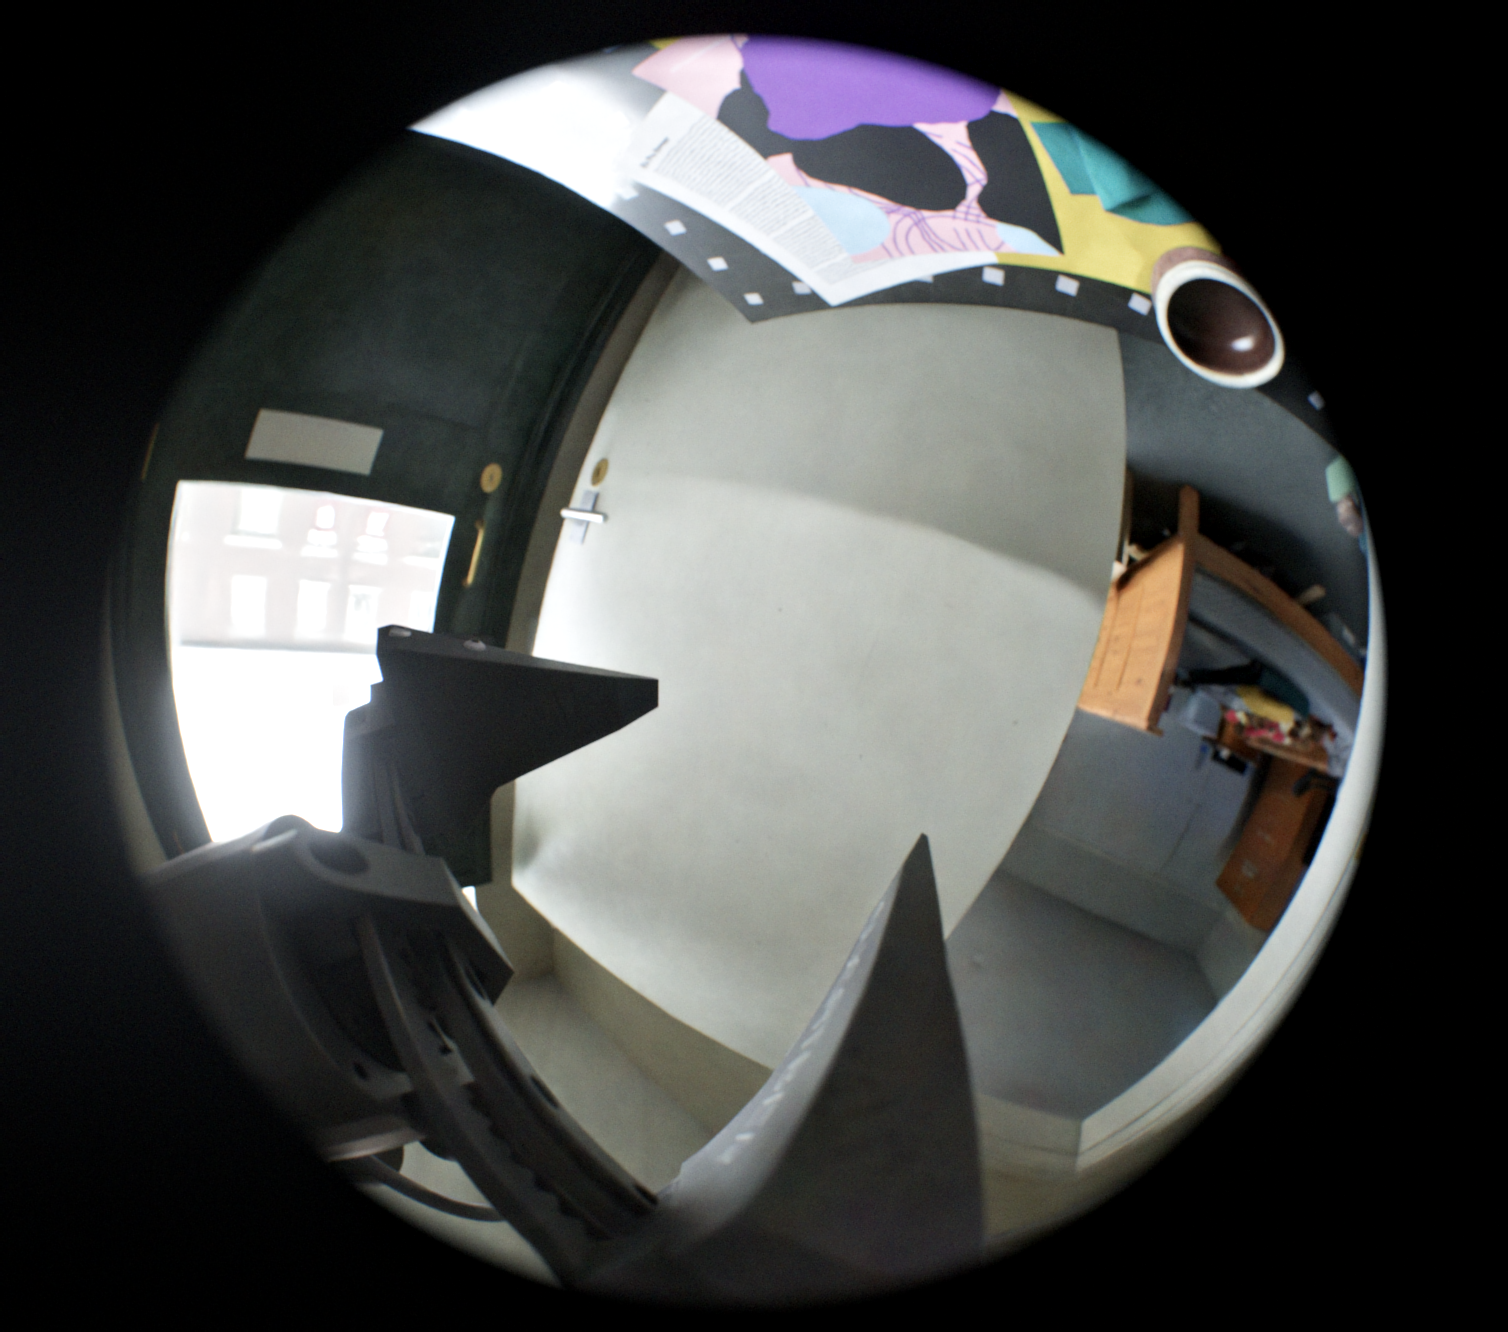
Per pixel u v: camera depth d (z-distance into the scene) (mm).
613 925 701
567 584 685
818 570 492
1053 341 305
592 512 576
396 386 391
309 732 472
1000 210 95
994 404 369
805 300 315
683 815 600
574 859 730
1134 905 2244
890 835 468
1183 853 1972
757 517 522
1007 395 358
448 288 343
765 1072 646
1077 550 348
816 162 110
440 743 78
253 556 289
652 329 588
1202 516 720
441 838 788
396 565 558
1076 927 2315
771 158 112
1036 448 354
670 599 588
